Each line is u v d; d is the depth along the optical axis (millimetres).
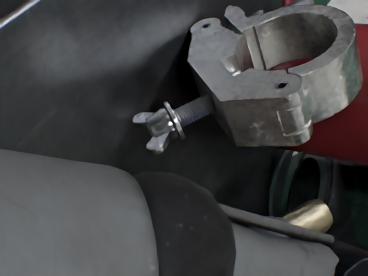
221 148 361
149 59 296
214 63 282
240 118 260
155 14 294
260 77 261
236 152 376
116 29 274
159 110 277
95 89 270
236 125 263
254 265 81
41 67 243
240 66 290
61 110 255
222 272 74
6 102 232
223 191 370
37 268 58
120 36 277
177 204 74
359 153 316
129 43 283
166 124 272
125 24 279
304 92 252
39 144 249
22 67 236
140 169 303
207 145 348
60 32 248
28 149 244
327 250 92
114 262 64
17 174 63
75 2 253
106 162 282
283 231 91
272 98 246
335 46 261
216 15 336
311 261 88
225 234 76
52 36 245
